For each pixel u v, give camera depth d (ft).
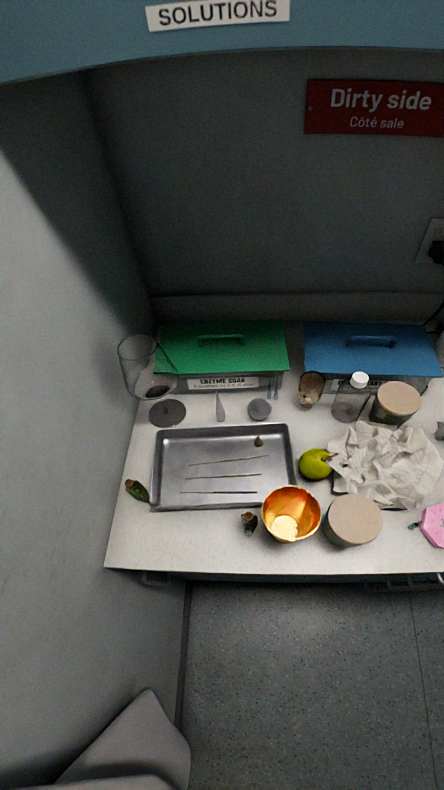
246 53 1.382
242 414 2.378
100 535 1.816
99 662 1.691
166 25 0.704
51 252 1.361
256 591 4.199
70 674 1.399
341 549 1.808
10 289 1.125
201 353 2.330
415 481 1.940
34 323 1.270
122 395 2.180
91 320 1.747
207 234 2.284
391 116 1.575
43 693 1.188
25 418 1.222
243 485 2.059
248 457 2.151
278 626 3.940
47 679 1.227
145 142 1.764
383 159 1.791
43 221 1.289
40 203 1.259
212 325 2.494
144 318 2.618
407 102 1.507
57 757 1.207
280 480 2.063
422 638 3.719
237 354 2.303
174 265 2.516
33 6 0.659
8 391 1.130
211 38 0.731
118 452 2.103
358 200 2.023
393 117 1.578
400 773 2.938
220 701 3.494
